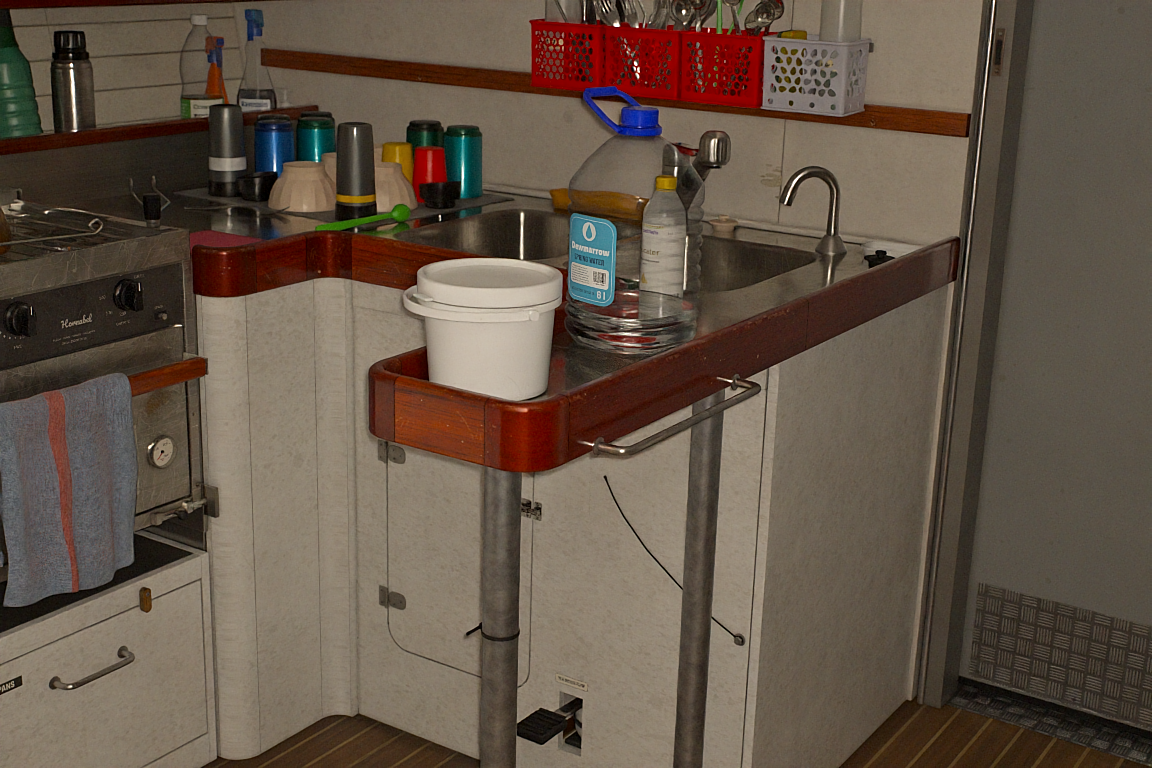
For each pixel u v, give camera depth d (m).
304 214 3.123
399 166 3.194
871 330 2.641
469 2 3.395
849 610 2.803
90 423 2.383
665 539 2.546
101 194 3.221
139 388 2.475
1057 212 2.886
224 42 3.767
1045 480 3.016
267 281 2.666
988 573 3.127
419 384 1.873
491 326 1.895
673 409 2.061
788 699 2.635
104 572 2.455
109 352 2.488
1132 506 2.932
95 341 2.468
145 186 3.315
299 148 3.390
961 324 2.931
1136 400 2.883
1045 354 2.960
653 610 2.593
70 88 3.215
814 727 2.763
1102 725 3.066
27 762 2.498
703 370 2.113
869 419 2.710
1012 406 3.020
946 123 2.838
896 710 3.133
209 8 3.729
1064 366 2.944
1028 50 2.849
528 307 1.893
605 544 2.618
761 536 2.441
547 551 2.693
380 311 2.784
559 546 2.675
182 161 3.389
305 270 2.741
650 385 1.996
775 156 3.068
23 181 3.055
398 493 2.861
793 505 2.498
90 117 3.257
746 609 2.488
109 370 2.495
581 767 2.762
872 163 2.956
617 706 2.683
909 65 2.872
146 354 2.555
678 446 2.491
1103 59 2.778
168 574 2.684
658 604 2.584
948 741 3.018
